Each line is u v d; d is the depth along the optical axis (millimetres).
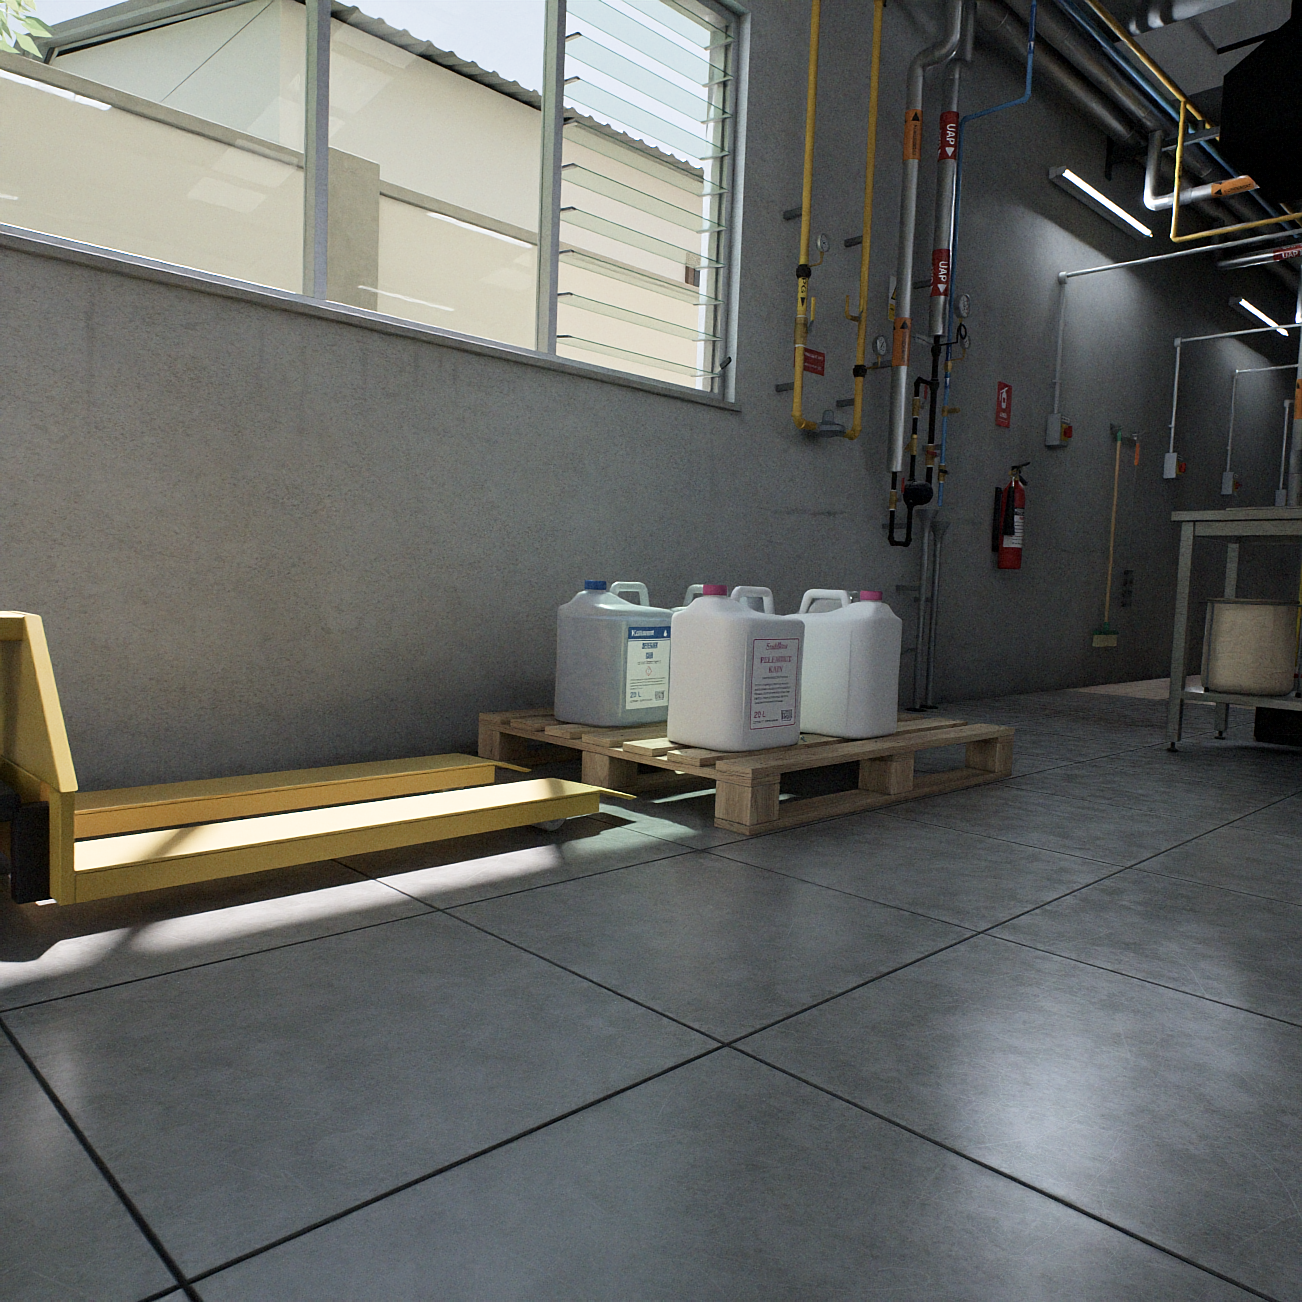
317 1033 1145
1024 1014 1271
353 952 1393
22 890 1446
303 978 1298
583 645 2658
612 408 3319
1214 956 1507
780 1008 1260
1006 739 2927
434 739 2938
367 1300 727
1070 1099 1059
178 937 1424
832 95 3999
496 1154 918
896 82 4295
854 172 4138
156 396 2340
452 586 2941
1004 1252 807
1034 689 5668
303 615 2630
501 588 3063
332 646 2693
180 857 1539
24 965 1305
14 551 2165
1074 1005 1305
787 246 3877
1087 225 5688
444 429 2882
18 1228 791
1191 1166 941
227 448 2462
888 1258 795
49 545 2211
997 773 2904
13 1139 912
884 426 4430
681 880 1791
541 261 3196
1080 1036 1213
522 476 3086
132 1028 1140
